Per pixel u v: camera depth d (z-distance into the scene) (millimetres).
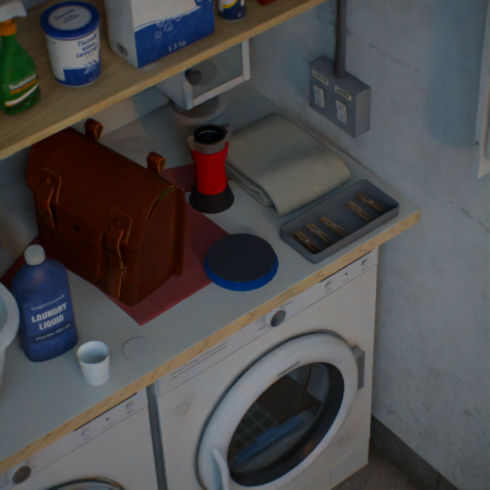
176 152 3094
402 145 2890
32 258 2486
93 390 2590
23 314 2551
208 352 2837
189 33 2704
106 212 2635
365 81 2891
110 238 2628
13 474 2604
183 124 3167
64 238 2735
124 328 2704
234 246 2825
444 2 2573
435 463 3394
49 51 2599
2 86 2527
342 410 3239
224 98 3234
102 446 2780
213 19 2727
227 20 2775
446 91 2690
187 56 2695
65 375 2619
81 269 2739
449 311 3036
